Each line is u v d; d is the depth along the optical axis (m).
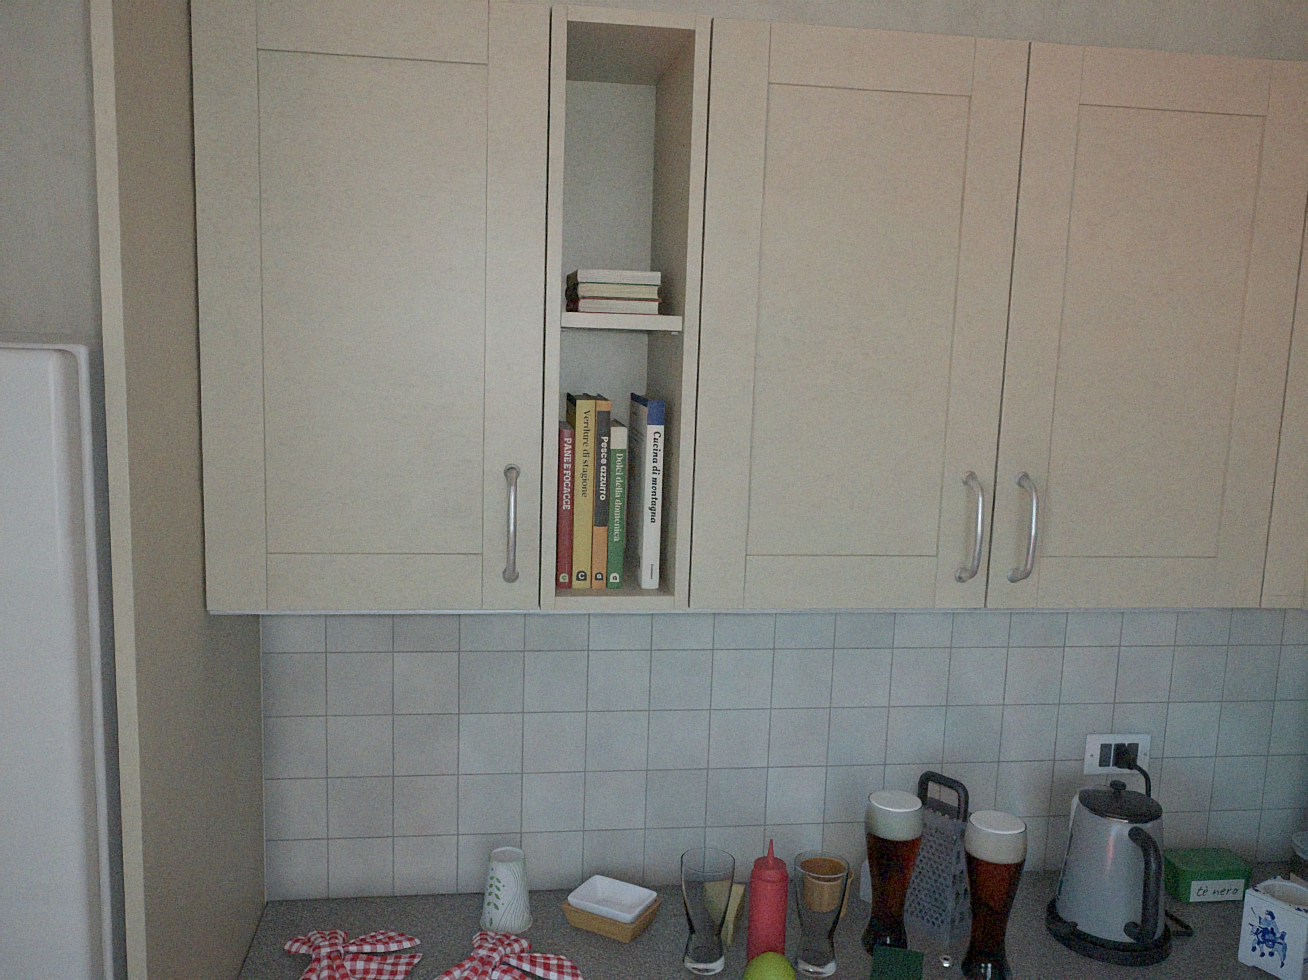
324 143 1.277
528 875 1.789
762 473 1.409
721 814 1.819
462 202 1.308
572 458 1.407
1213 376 1.475
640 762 1.786
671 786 1.800
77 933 1.034
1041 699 1.869
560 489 1.411
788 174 1.357
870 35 1.338
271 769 1.704
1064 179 1.398
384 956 1.582
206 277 1.273
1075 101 1.385
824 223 1.372
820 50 1.332
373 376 1.324
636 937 1.666
